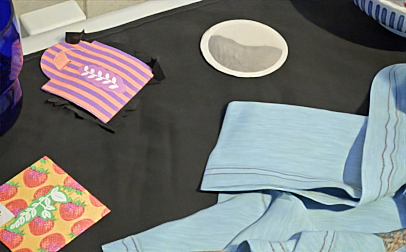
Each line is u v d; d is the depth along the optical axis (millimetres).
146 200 621
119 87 685
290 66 718
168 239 598
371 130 654
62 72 697
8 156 642
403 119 663
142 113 676
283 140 657
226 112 673
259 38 736
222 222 606
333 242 577
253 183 619
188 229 603
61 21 755
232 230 602
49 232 597
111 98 678
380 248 580
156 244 595
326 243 577
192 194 627
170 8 760
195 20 750
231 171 634
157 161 646
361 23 758
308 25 753
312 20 757
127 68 698
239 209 613
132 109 674
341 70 718
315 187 614
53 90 683
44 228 599
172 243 596
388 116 665
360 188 630
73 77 691
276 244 576
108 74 692
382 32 751
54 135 658
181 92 693
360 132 661
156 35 735
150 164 644
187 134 665
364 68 721
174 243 596
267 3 769
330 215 617
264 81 705
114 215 612
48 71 698
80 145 652
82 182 629
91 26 740
